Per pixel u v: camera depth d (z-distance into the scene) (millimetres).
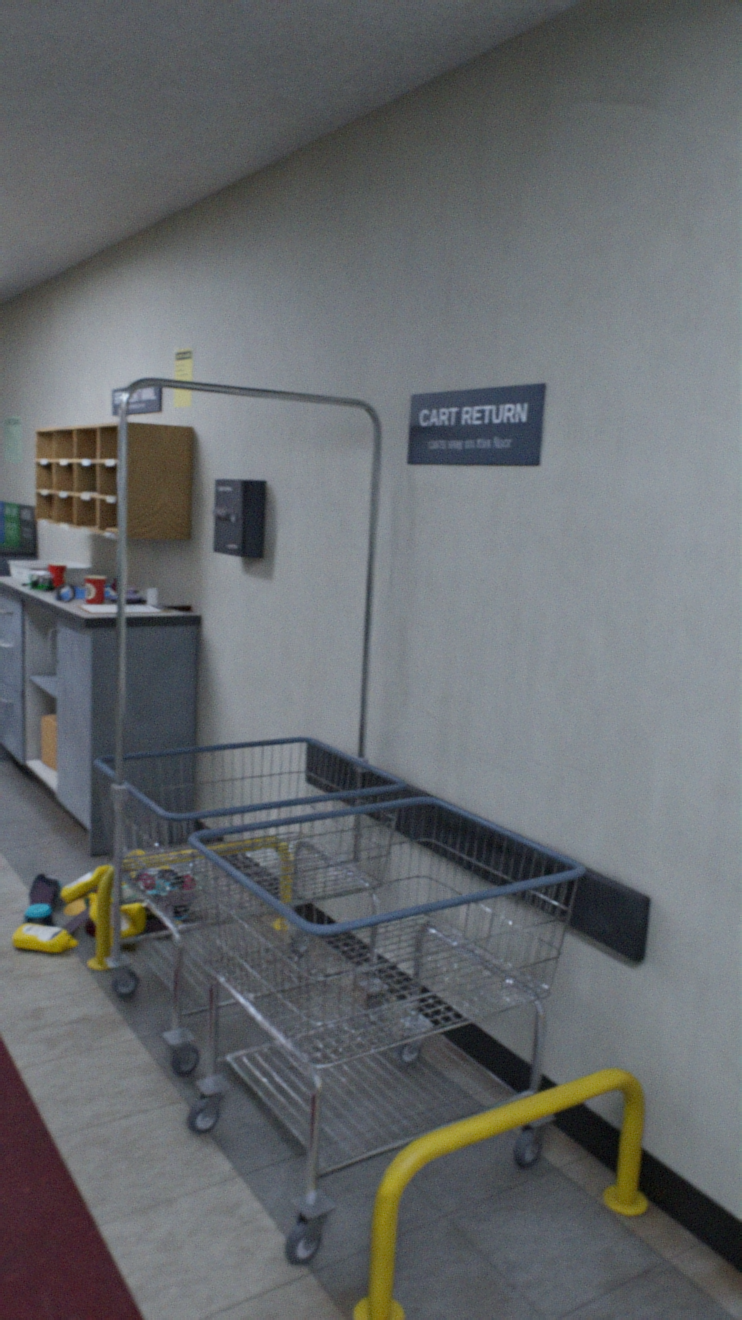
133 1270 1859
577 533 2203
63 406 5314
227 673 3757
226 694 3773
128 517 3830
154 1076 2467
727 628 1888
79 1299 1788
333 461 3048
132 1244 1922
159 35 2384
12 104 2880
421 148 2607
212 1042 2242
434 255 2582
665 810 2033
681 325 1943
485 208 2407
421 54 2414
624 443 2078
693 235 1910
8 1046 2563
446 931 2679
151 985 2909
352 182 2887
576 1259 1942
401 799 2774
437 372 2595
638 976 2116
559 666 2270
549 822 2322
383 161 2752
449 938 2432
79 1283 1823
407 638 2765
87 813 3872
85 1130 2250
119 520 2389
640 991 2113
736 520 1860
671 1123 2059
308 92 2682
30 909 3232
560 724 2276
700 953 1977
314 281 3091
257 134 3024
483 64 2389
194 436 3907
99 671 3767
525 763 2382
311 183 3078
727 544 1879
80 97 2800
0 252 4837
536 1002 2178
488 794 2503
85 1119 2288
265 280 3357
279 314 3287
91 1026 2676
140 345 4341
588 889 2185
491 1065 2539
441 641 2636
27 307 5806
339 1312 1788
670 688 2008
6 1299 1780
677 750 2000
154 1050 2579
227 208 3570
